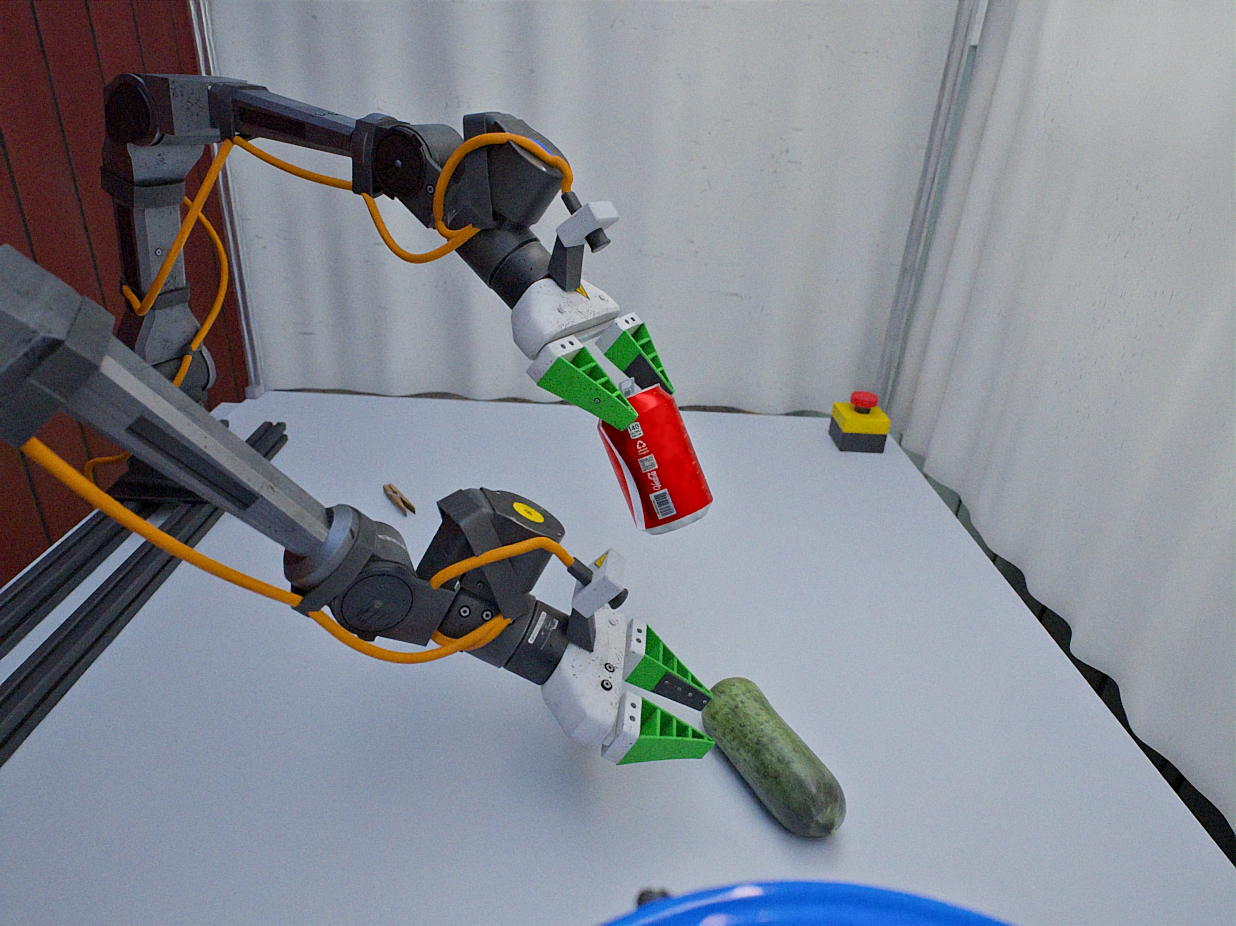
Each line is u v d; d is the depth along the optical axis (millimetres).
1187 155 656
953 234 1091
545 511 551
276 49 1046
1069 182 829
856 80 1083
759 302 1206
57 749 587
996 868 544
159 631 713
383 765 592
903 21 1038
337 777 579
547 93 1071
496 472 1036
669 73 1061
